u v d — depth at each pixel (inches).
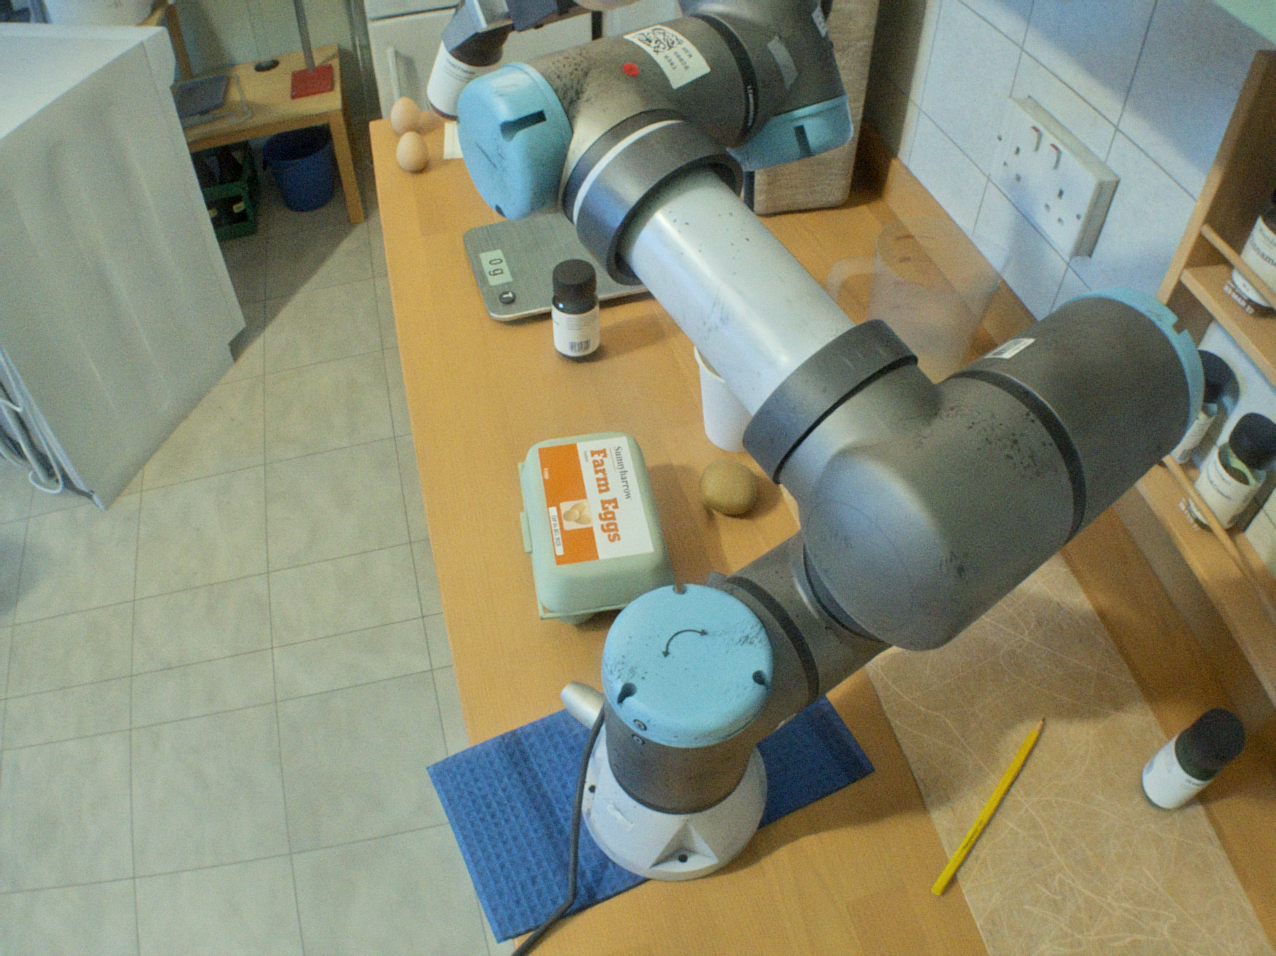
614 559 26.89
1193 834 23.61
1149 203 26.74
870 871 23.69
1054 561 30.02
